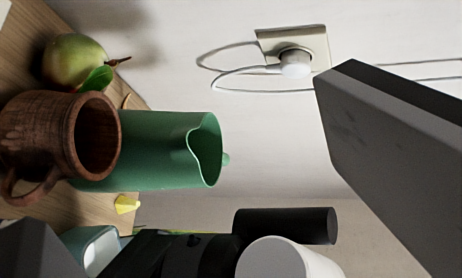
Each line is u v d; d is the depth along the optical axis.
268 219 0.420
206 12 0.514
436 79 0.561
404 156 0.055
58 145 0.394
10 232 0.062
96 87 0.464
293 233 0.406
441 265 0.059
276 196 1.238
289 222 0.409
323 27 0.518
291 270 0.346
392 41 0.533
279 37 0.530
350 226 1.167
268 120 0.775
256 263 0.361
